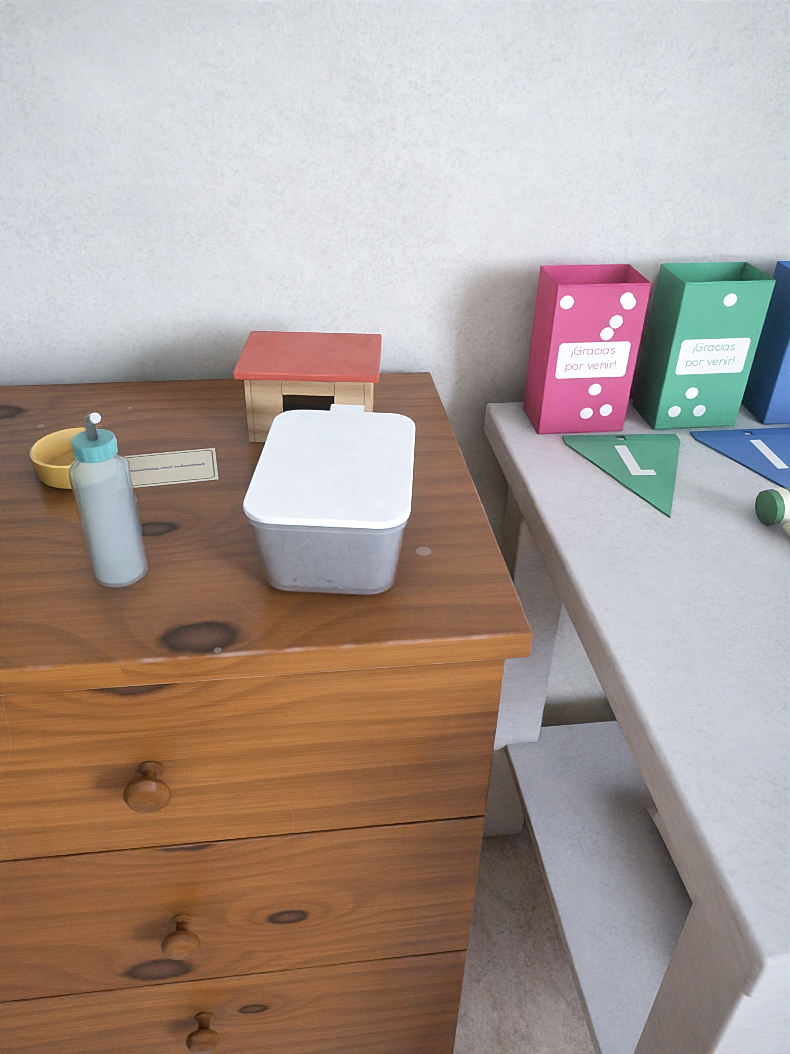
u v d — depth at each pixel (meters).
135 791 0.608
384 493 0.602
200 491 0.741
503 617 0.606
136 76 0.782
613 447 0.902
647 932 0.970
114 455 0.577
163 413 0.866
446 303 0.944
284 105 0.811
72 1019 0.830
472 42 0.800
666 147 0.878
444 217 0.890
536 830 1.082
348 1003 0.881
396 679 0.618
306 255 0.895
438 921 0.812
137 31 0.762
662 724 0.576
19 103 0.782
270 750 0.645
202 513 0.712
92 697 0.591
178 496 0.733
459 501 0.736
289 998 0.860
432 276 0.925
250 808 0.681
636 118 0.858
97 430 0.583
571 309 0.849
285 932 0.790
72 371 0.935
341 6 0.770
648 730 0.573
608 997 0.908
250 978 0.828
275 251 0.888
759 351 0.960
